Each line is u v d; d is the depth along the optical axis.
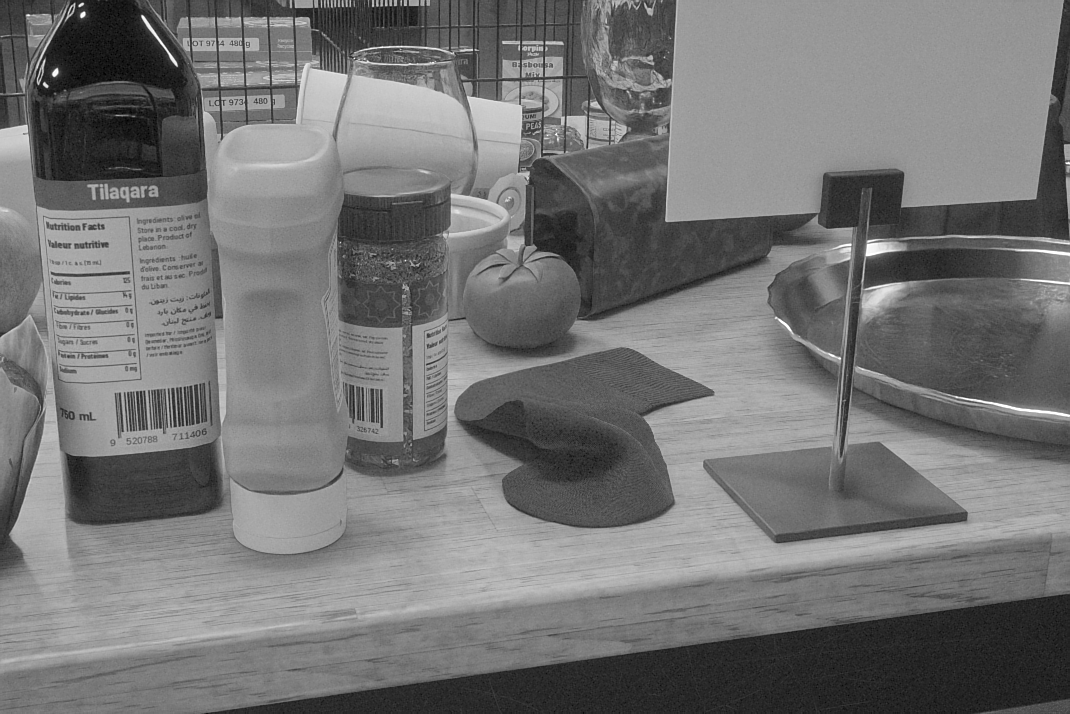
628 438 0.597
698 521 0.584
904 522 0.581
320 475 0.534
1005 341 0.777
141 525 0.573
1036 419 0.645
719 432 0.665
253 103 2.521
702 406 0.693
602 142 2.958
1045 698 0.651
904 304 0.831
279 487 0.538
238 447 0.525
